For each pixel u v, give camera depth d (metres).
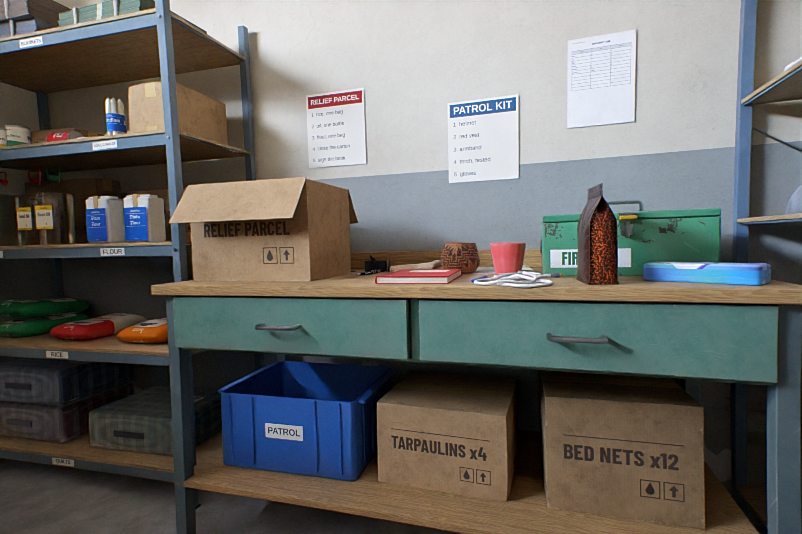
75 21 1.684
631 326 0.958
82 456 1.737
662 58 1.487
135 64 1.925
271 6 1.899
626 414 1.120
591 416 1.141
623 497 1.134
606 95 1.536
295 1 1.865
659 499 1.114
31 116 2.298
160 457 1.700
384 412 1.311
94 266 2.285
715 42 1.442
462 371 1.750
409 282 1.148
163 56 1.503
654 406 1.104
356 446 1.335
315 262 1.334
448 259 1.425
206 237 1.404
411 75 1.739
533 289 1.002
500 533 1.091
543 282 1.090
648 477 1.117
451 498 1.237
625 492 1.132
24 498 1.727
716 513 1.159
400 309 1.112
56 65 1.932
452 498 1.237
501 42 1.632
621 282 1.050
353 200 1.843
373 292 1.118
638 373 0.961
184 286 1.292
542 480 1.318
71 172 2.292
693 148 1.476
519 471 1.369
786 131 1.403
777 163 1.412
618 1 1.515
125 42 1.721
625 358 0.966
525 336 1.025
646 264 1.077
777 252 1.426
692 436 1.088
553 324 1.005
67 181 2.064
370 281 1.249
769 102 1.386
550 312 1.005
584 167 1.573
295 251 1.313
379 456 1.325
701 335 0.921
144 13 1.515
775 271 1.431
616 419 1.127
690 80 1.467
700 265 0.993
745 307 0.896
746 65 1.379
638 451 1.118
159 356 1.598
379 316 1.130
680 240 1.156
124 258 2.225
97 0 2.169
